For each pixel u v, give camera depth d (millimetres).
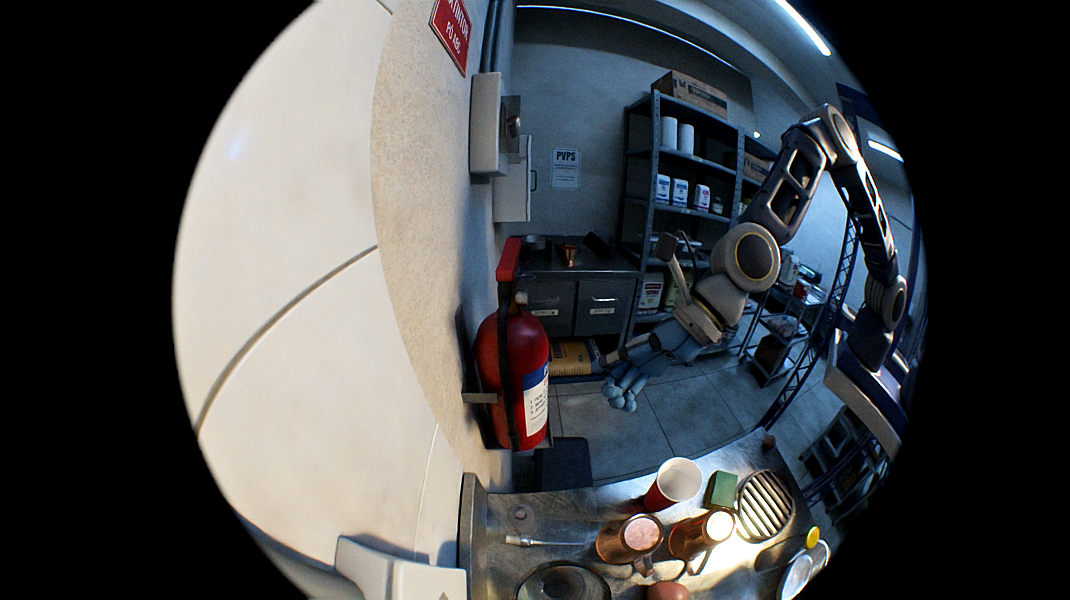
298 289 66
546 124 1316
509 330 371
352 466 82
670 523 257
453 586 68
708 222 1729
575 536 261
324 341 85
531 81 1148
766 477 258
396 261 182
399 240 185
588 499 324
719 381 1657
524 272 1224
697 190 1253
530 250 1482
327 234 85
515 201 784
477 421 464
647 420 1406
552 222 1646
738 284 182
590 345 1876
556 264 1334
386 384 144
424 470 174
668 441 1238
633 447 1232
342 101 63
